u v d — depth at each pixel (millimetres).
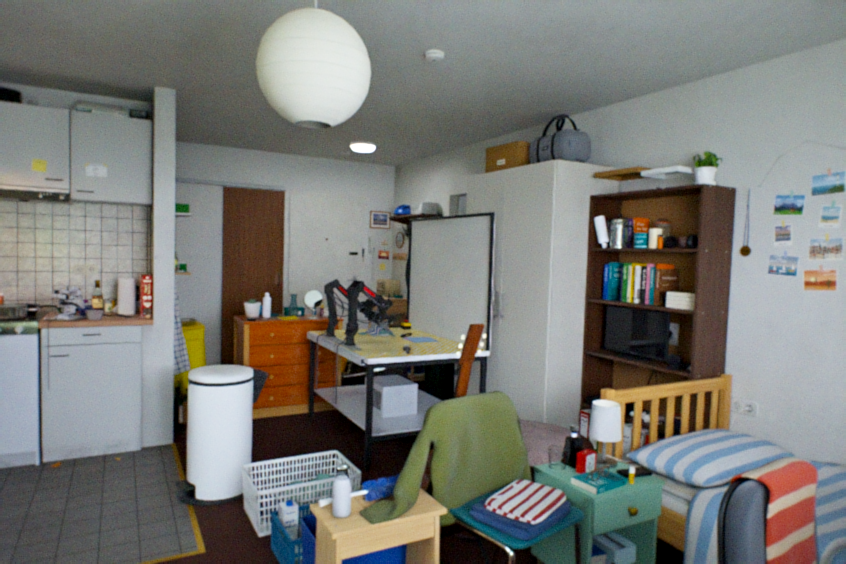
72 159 3675
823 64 2666
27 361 3380
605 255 3669
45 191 3594
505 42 2766
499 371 3950
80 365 3523
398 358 3577
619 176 3680
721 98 3118
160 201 3782
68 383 3498
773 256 2867
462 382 2342
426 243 4736
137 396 3689
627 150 3694
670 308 3075
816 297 2691
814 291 2699
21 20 2681
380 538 1847
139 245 4180
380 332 4408
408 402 3984
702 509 2118
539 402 3574
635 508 2190
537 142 3868
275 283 6173
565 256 3540
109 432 3624
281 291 6211
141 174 3874
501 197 3934
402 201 6632
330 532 1759
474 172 5287
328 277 6476
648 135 3548
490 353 4047
